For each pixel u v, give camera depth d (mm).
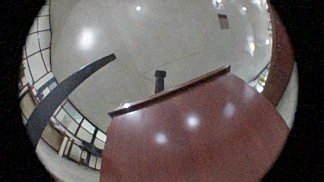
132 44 2139
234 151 83
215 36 2159
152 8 1613
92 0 915
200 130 179
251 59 2502
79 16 1019
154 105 334
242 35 2003
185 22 1913
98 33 1644
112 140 240
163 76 608
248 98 157
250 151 50
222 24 1861
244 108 146
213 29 2015
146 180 102
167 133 212
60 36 929
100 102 2607
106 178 97
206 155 117
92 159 1647
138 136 233
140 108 350
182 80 2820
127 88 2751
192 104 264
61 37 977
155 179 102
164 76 609
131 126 279
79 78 787
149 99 351
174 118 248
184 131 198
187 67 2660
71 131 1521
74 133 1618
